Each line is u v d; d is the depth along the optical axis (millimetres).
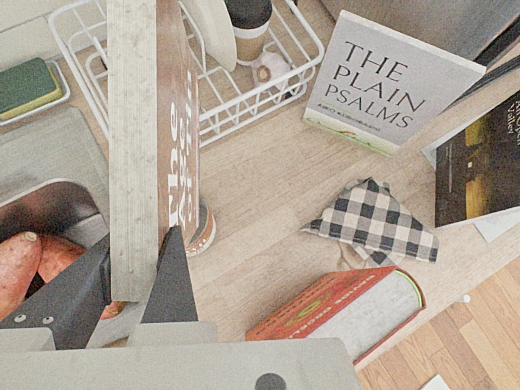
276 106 508
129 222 129
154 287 111
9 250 488
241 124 496
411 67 343
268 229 484
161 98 139
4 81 476
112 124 127
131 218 129
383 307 261
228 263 468
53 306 100
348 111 457
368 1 476
